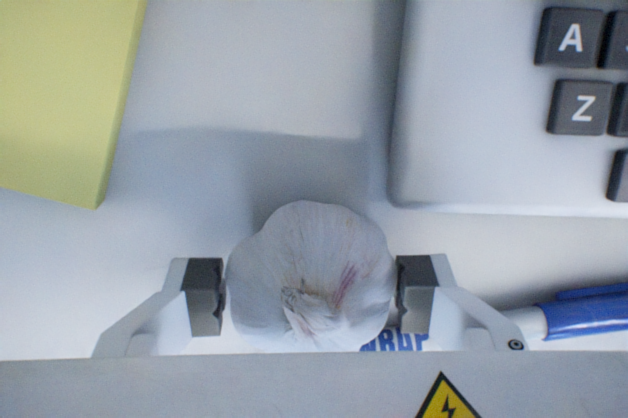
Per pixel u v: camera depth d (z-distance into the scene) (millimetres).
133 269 185
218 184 180
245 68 170
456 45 162
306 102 175
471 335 138
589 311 194
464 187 175
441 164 172
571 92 166
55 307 186
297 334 147
